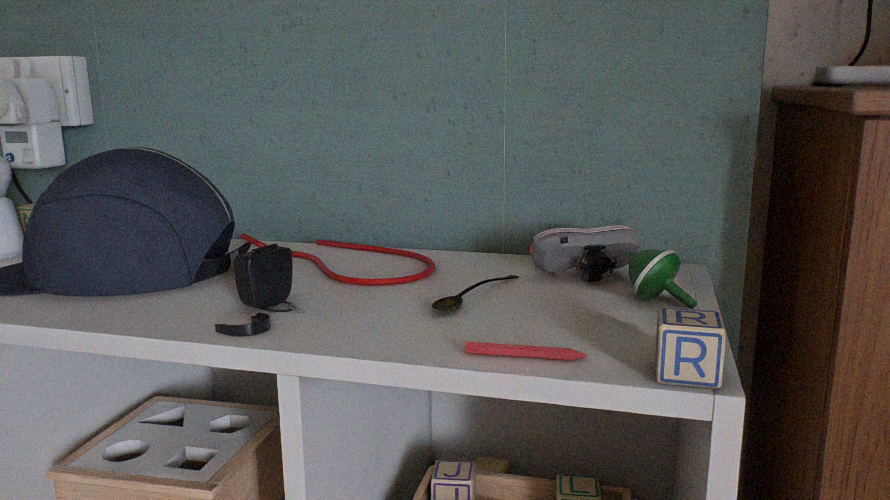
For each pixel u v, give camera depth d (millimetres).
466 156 816
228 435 708
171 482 625
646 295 617
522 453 848
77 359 716
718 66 725
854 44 947
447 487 679
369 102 834
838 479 650
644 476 812
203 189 704
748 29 710
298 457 538
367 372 504
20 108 848
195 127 904
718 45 720
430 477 713
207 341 542
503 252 830
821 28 954
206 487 617
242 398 941
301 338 546
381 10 806
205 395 932
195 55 882
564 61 764
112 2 897
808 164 767
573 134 778
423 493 687
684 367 449
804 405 725
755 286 1049
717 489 453
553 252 683
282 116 868
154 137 924
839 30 948
